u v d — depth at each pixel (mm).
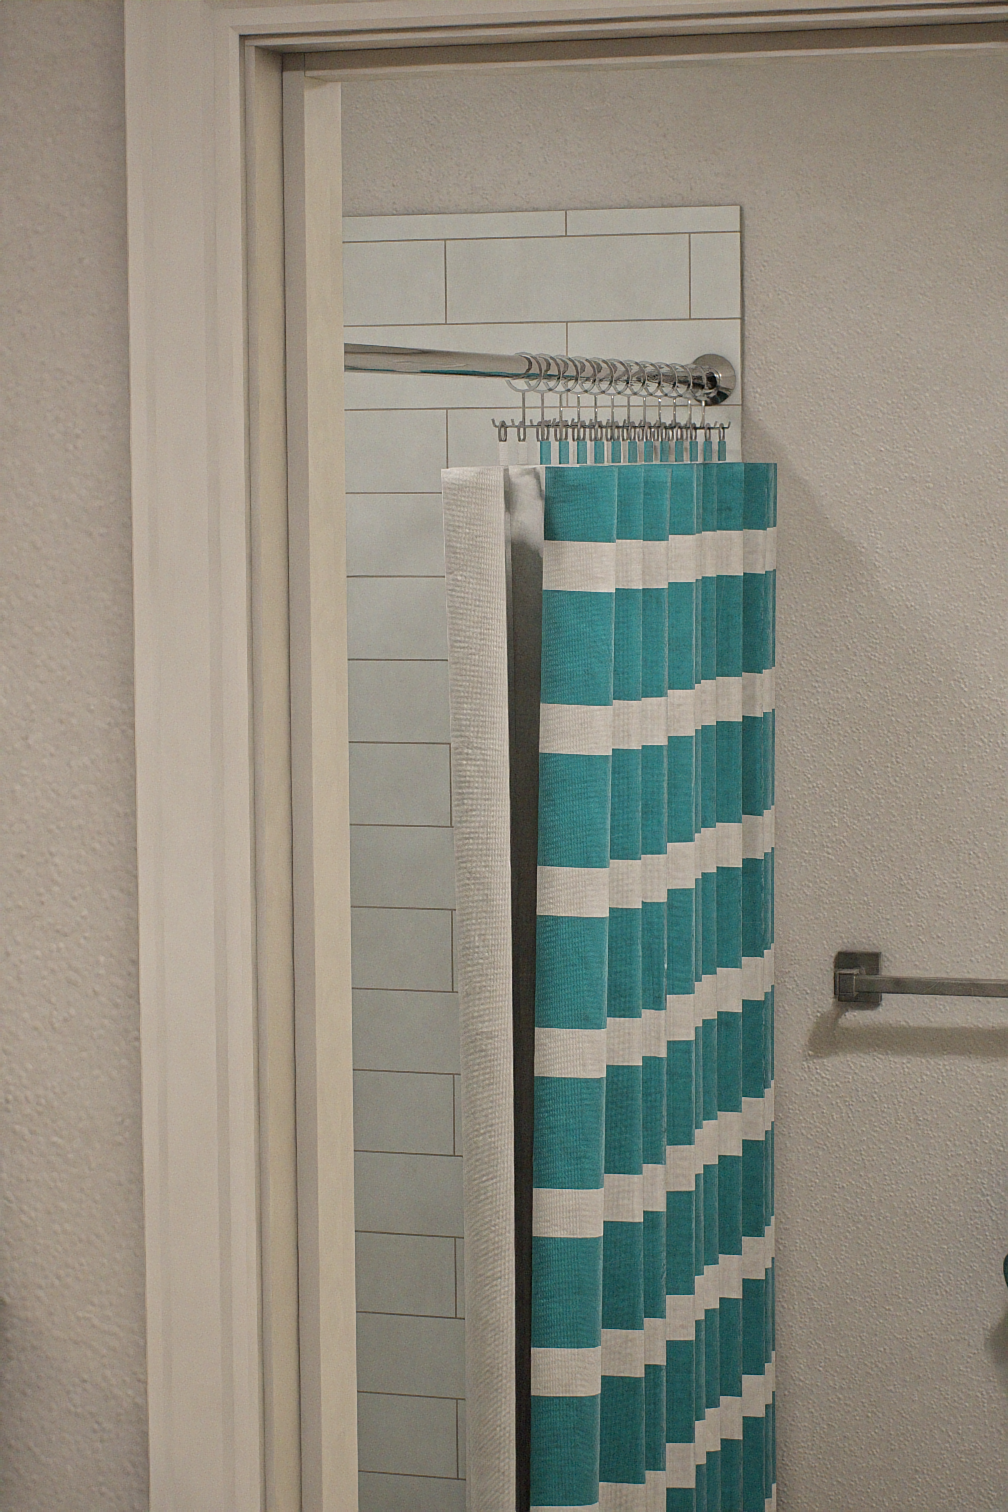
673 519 3861
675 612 3871
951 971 4320
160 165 1822
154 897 1852
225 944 1850
